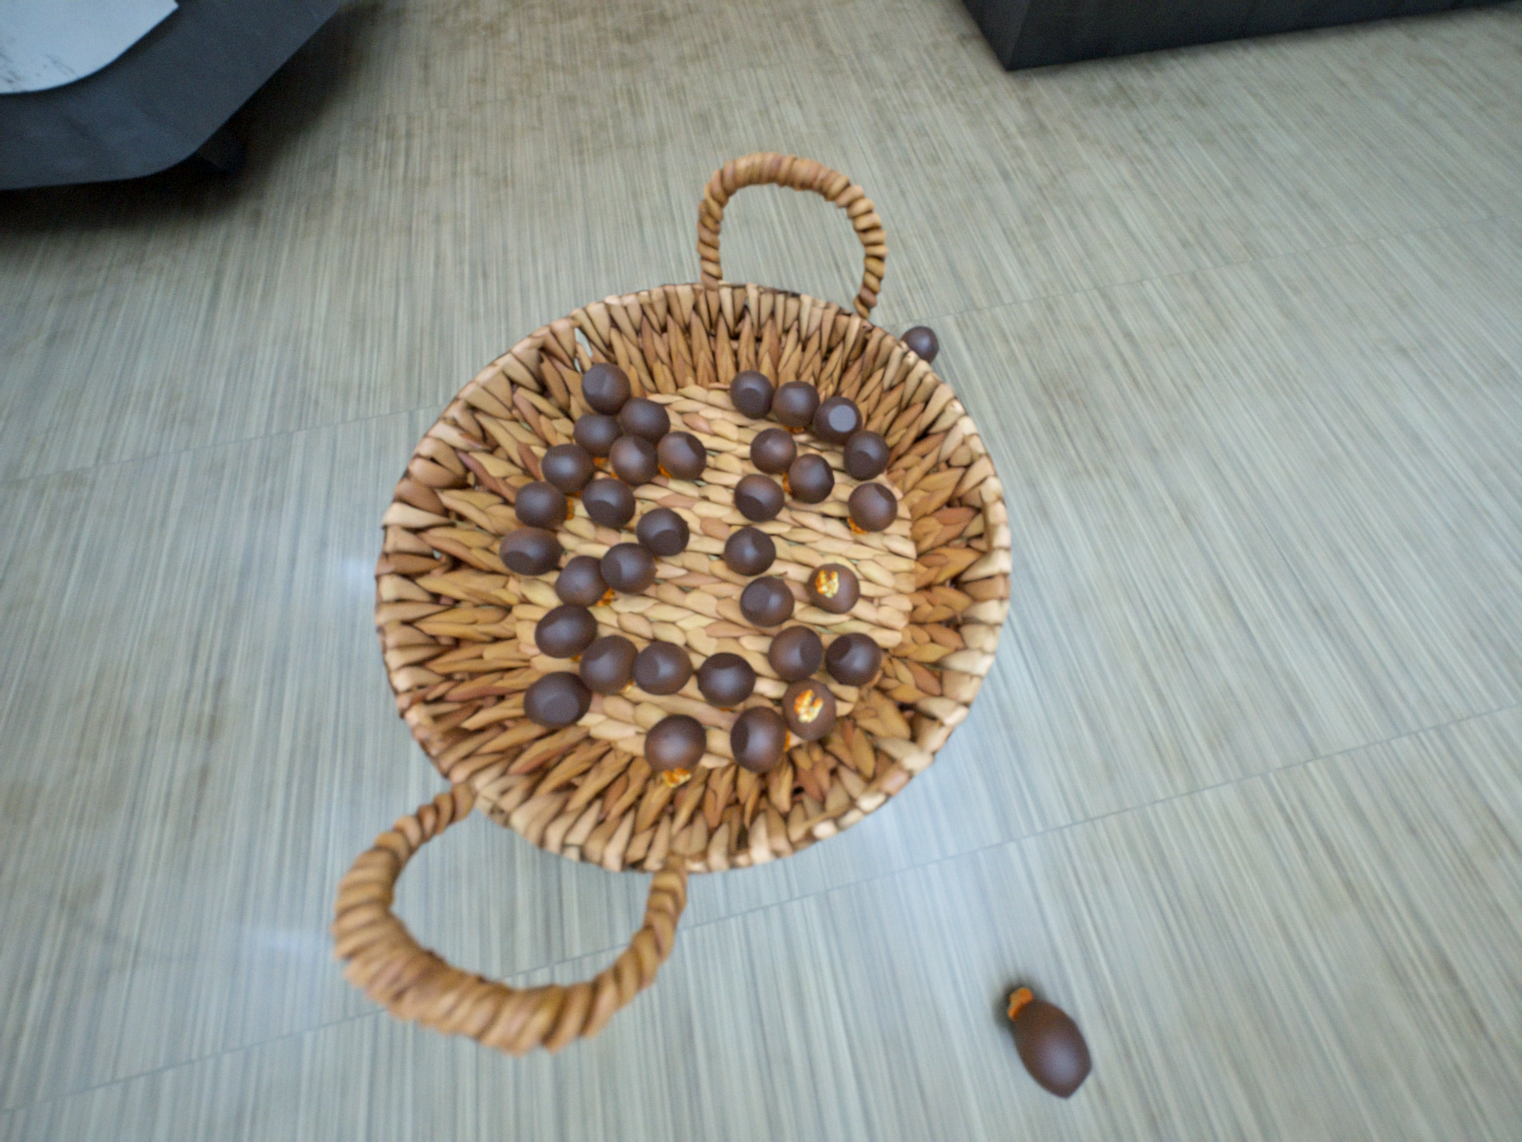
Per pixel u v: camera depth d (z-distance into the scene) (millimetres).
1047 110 542
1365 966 278
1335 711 325
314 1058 263
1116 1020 269
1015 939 282
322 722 321
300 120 534
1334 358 426
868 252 302
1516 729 321
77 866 293
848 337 343
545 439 364
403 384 414
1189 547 365
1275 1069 262
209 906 286
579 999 158
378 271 458
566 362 349
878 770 247
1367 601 351
